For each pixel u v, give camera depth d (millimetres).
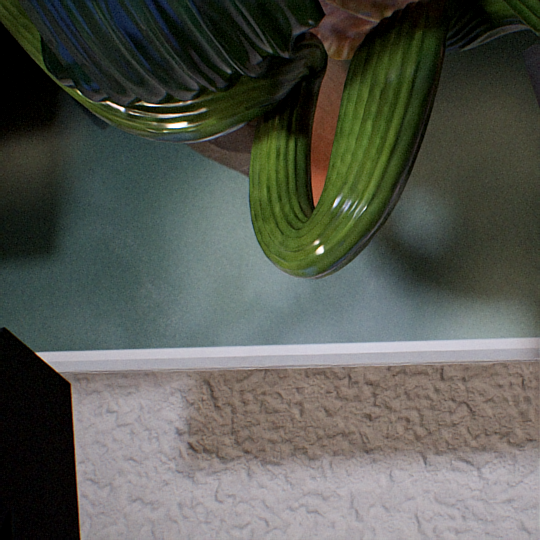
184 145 313
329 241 182
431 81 186
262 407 422
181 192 310
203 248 306
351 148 186
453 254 294
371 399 412
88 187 315
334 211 183
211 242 306
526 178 295
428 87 185
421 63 186
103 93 197
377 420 409
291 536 401
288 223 190
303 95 208
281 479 410
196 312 303
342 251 183
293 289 300
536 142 296
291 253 187
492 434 396
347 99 189
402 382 412
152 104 204
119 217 312
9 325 311
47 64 197
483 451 394
